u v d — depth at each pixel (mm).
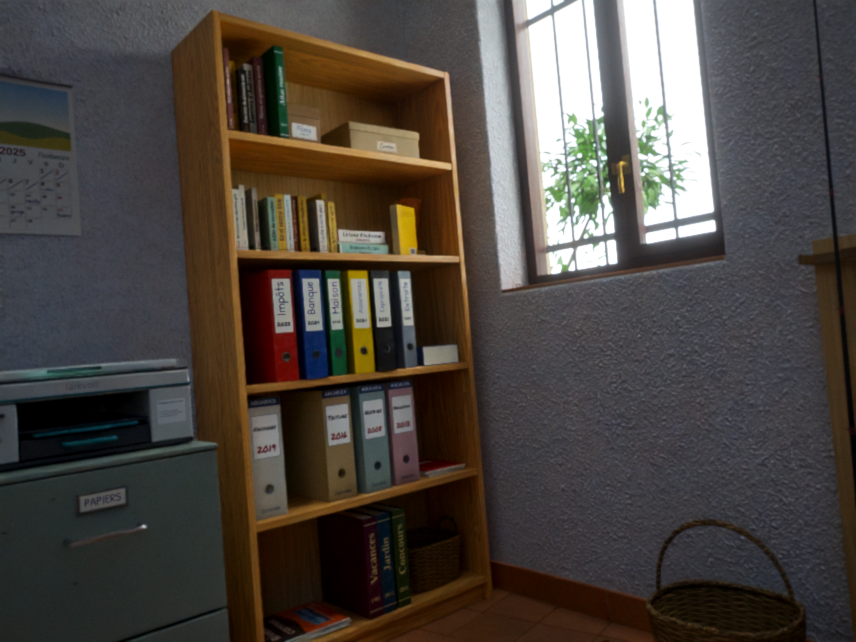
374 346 2134
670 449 1934
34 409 1600
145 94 2047
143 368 1493
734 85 1761
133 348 1963
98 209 1933
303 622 2015
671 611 1761
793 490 1688
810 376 1649
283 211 2065
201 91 1930
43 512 1229
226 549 1917
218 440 1931
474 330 2510
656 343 1955
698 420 1868
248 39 2009
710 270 1827
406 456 2228
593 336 2117
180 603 1372
